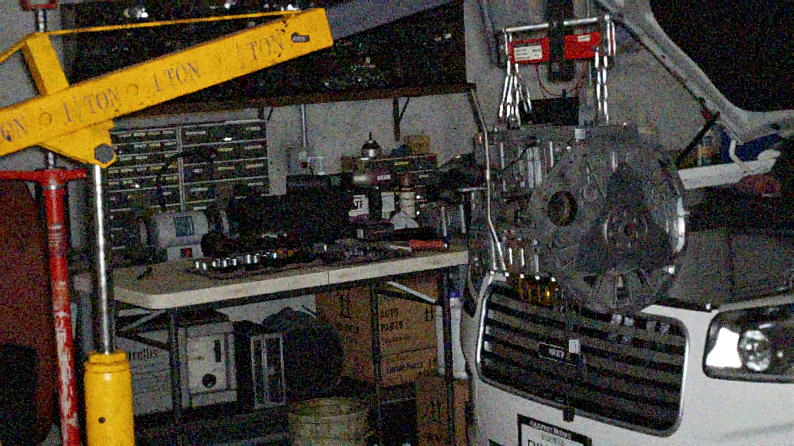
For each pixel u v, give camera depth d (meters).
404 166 7.498
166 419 6.269
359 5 3.673
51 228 4.768
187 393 6.273
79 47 6.750
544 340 4.552
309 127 7.281
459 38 7.575
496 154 4.128
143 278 5.494
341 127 7.350
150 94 3.442
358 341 6.720
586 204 3.824
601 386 4.383
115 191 6.745
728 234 5.419
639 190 3.851
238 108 6.858
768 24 4.833
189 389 6.284
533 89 7.772
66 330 4.806
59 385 4.827
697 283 5.344
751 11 4.815
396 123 7.460
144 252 6.141
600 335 4.466
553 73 3.985
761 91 5.274
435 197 7.141
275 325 6.724
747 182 5.453
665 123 8.122
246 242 5.915
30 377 5.279
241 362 6.434
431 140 7.555
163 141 6.818
